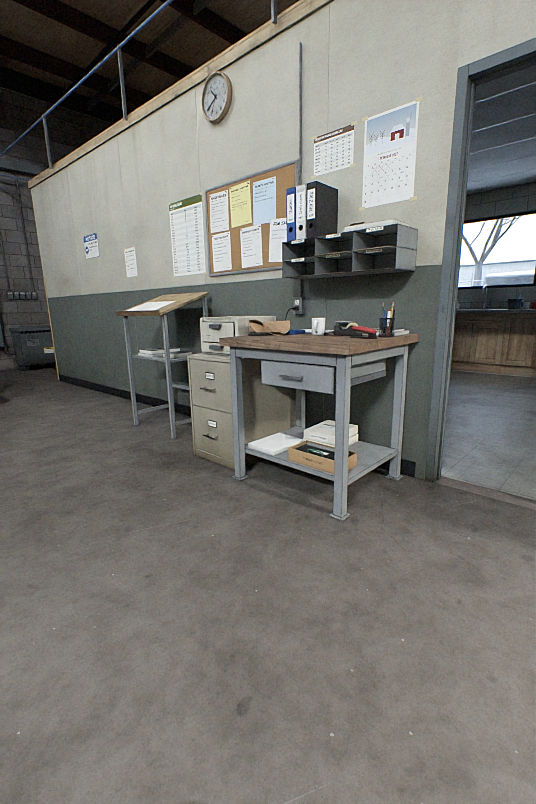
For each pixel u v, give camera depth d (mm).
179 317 3736
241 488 2331
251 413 2600
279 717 1029
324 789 873
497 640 1246
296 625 1323
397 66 2061
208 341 2662
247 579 1552
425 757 930
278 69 2535
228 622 1342
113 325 4628
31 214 7256
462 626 1303
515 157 4516
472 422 3496
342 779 891
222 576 1572
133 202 3891
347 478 1956
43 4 5217
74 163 4535
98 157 4168
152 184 3635
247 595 1466
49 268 5567
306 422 2926
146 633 1305
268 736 984
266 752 949
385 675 1138
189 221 3385
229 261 3135
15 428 3639
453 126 1939
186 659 1205
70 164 4602
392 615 1356
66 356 5745
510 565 1598
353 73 2220
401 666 1165
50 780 902
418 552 1695
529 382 5139
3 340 7053
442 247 2078
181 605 1424
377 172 2232
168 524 1960
